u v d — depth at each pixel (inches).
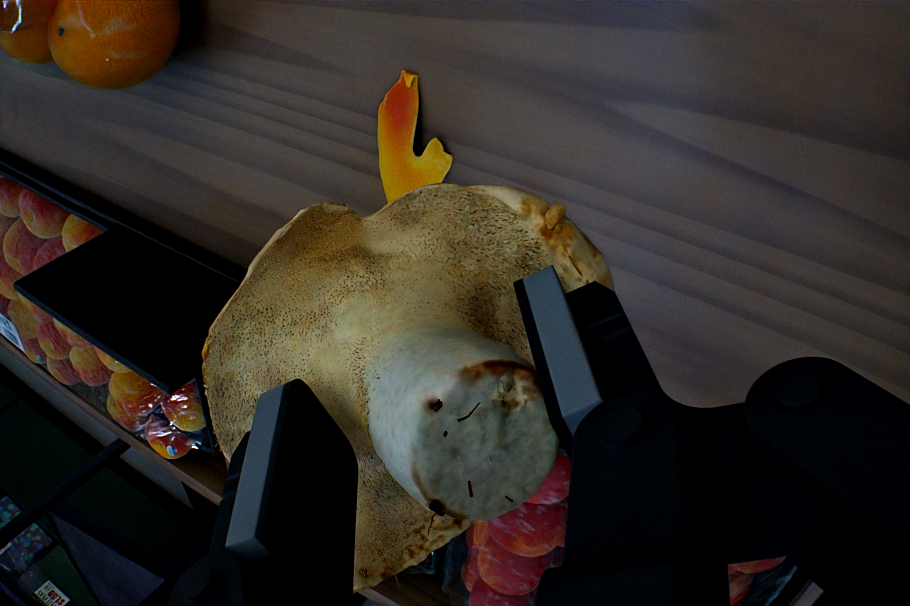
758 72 10.28
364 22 13.12
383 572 6.14
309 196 15.71
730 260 11.84
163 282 17.20
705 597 3.12
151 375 14.56
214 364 5.28
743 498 2.89
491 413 4.01
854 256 10.75
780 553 3.06
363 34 13.25
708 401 13.23
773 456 2.76
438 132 13.45
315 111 14.60
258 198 16.51
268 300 5.28
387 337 4.71
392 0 12.65
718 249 11.86
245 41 14.65
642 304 13.02
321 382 5.12
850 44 9.41
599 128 11.94
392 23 12.86
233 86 15.37
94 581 75.65
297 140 15.17
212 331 5.12
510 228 5.72
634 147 11.79
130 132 17.80
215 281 17.51
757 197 11.15
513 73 12.22
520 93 12.33
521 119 12.54
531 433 4.16
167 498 112.36
